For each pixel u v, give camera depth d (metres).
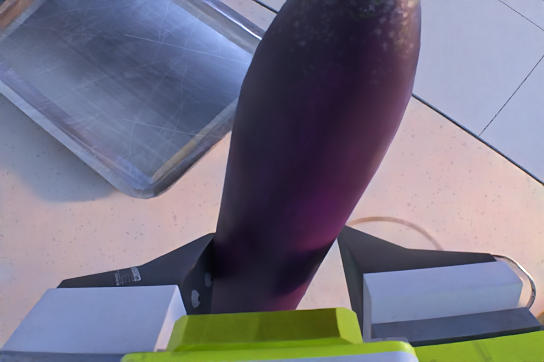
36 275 0.286
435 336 0.094
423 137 0.282
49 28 0.289
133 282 0.117
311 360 0.069
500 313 0.098
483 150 0.280
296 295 0.156
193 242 0.158
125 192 0.268
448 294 0.097
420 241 0.279
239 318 0.079
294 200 0.124
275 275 0.144
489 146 0.281
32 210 0.288
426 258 0.116
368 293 0.102
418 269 0.107
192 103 0.284
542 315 0.267
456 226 0.279
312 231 0.132
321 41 0.094
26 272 0.286
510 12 1.144
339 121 0.107
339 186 0.123
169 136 0.283
